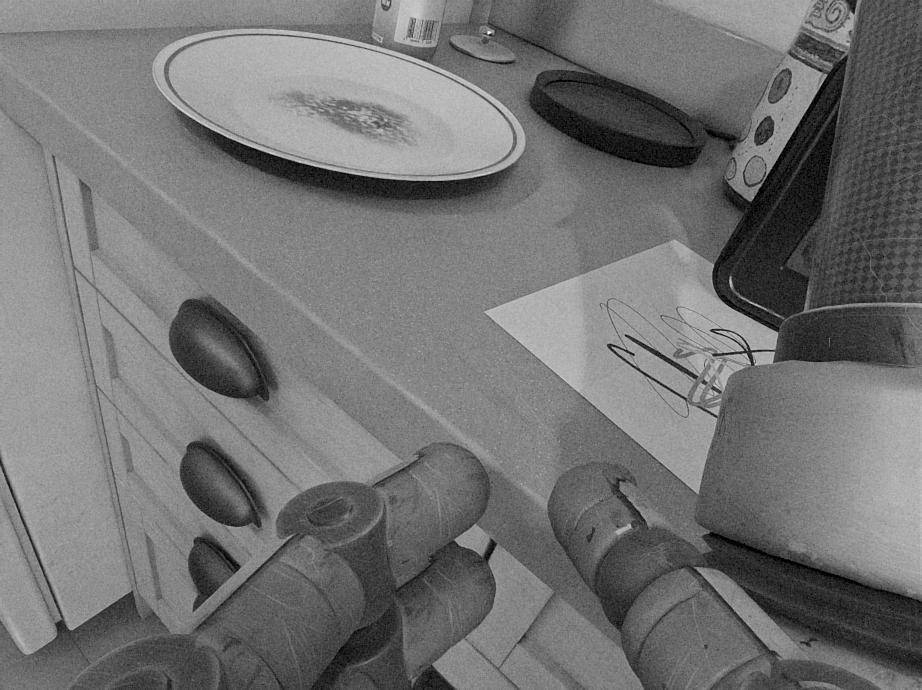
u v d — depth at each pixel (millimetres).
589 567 99
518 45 777
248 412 430
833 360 107
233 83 428
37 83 372
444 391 256
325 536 84
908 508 85
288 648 71
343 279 298
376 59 517
